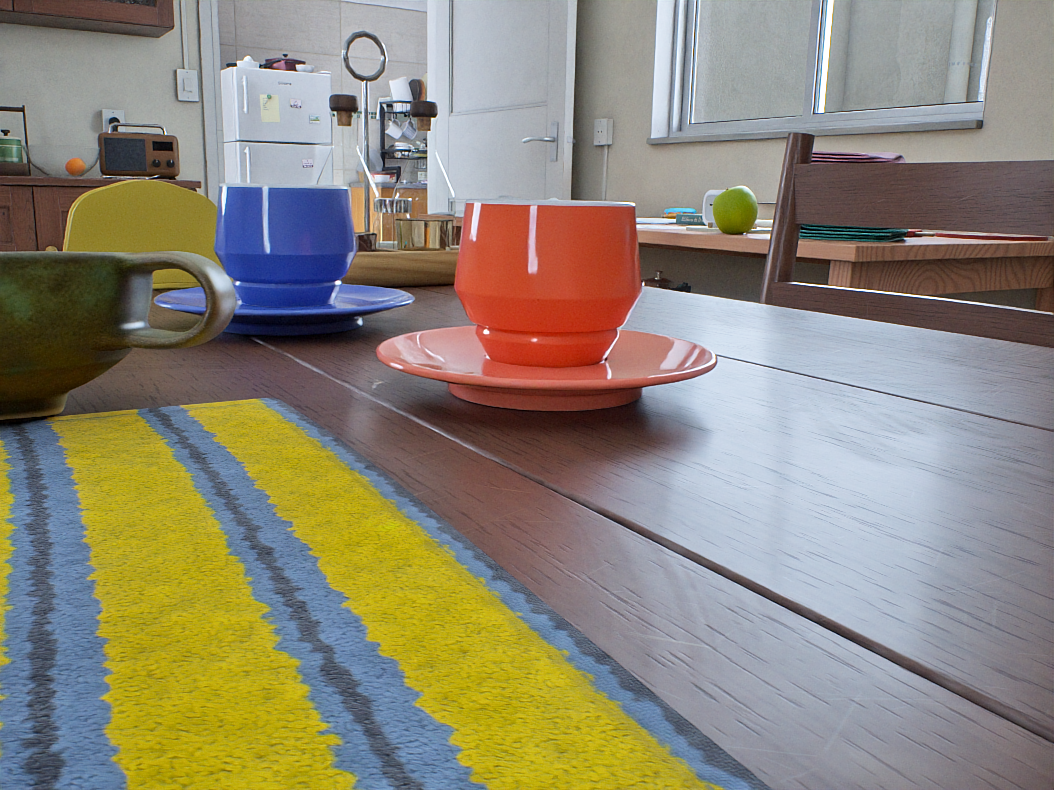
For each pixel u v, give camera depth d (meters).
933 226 0.850
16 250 2.936
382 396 0.399
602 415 0.373
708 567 0.226
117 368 0.447
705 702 0.164
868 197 0.899
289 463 0.292
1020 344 0.581
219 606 0.192
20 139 3.133
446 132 3.978
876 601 0.206
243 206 0.545
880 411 0.390
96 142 3.393
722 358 0.509
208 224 0.790
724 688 0.168
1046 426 0.370
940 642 0.188
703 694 0.166
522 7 3.445
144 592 0.197
